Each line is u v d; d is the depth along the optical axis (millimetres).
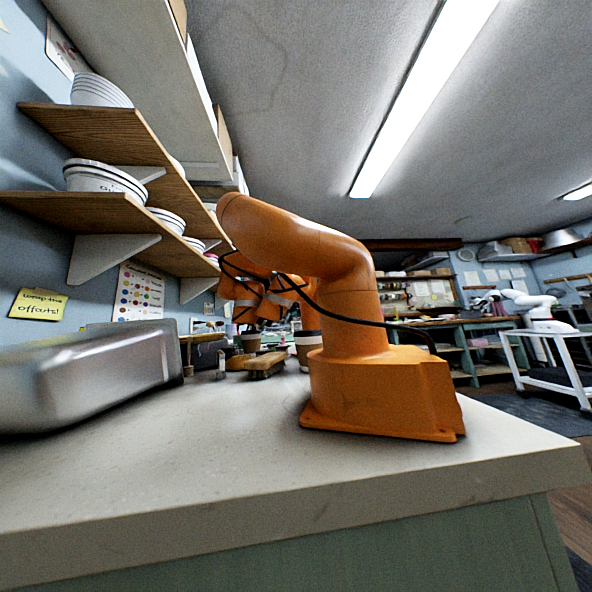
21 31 376
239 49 705
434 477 118
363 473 117
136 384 253
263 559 107
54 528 96
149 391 299
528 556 119
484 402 1492
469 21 646
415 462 123
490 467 122
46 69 413
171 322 323
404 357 183
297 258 174
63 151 433
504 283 2707
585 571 515
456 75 822
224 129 877
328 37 689
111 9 429
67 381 189
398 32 687
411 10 639
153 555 97
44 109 363
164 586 101
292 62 749
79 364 199
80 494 114
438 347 2014
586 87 897
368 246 2486
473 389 1760
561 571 121
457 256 2739
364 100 895
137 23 450
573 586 120
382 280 2612
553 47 751
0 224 325
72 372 193
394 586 109
